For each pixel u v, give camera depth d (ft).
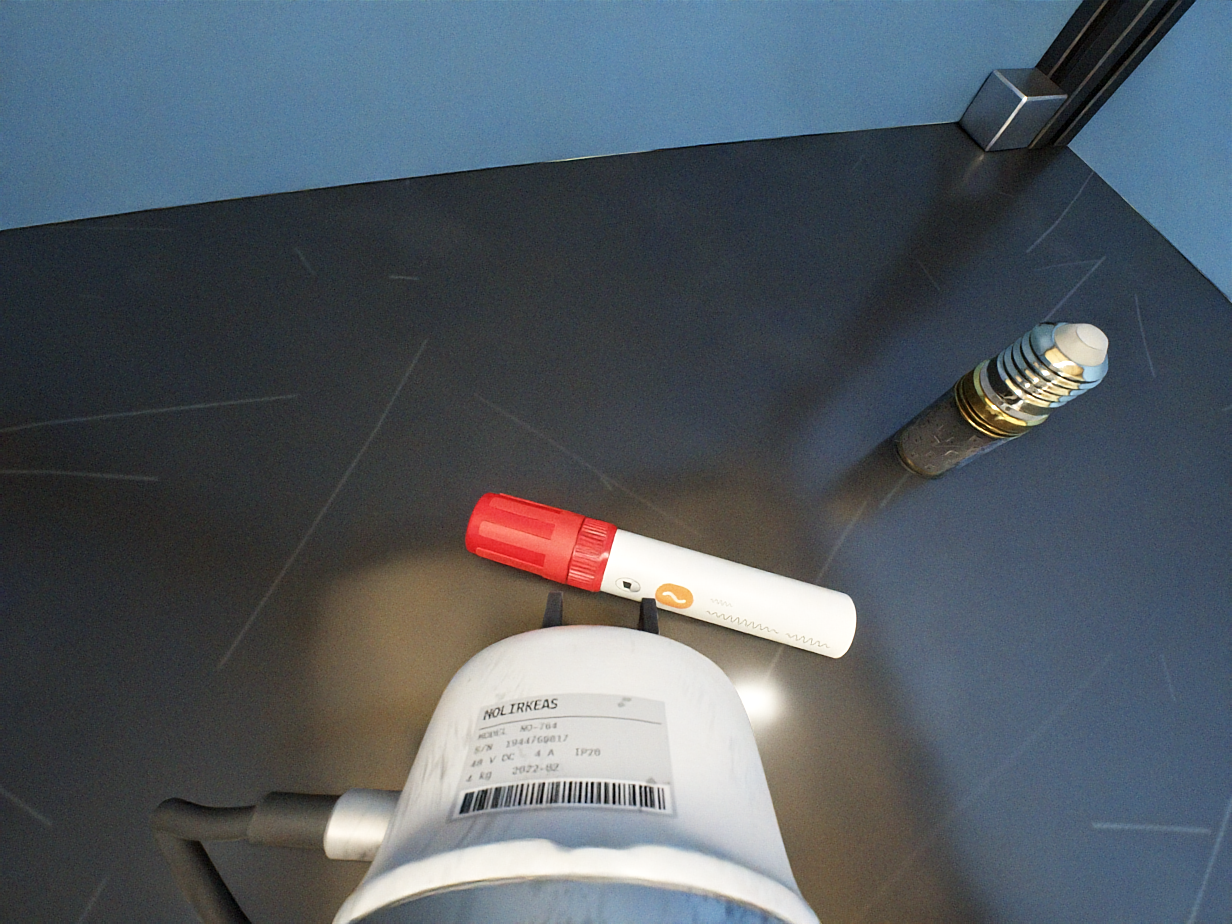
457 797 0.244
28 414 0.618
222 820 0.277
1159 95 0.955
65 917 0.415
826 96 0.976
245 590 0.549
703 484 0.657
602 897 0.168
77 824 0.444
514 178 0.901
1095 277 0.923
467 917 0.165
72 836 0.440
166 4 0.589
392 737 0.499
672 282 0.817
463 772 0.257
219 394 0.654
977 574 0.633
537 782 0.242
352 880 0.446
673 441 0.682
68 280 0.717
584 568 0.520
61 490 0.579
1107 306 0.889
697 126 0.954
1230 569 0.668
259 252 0.771
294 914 0.431
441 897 0.174
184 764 0.473
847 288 0.847
